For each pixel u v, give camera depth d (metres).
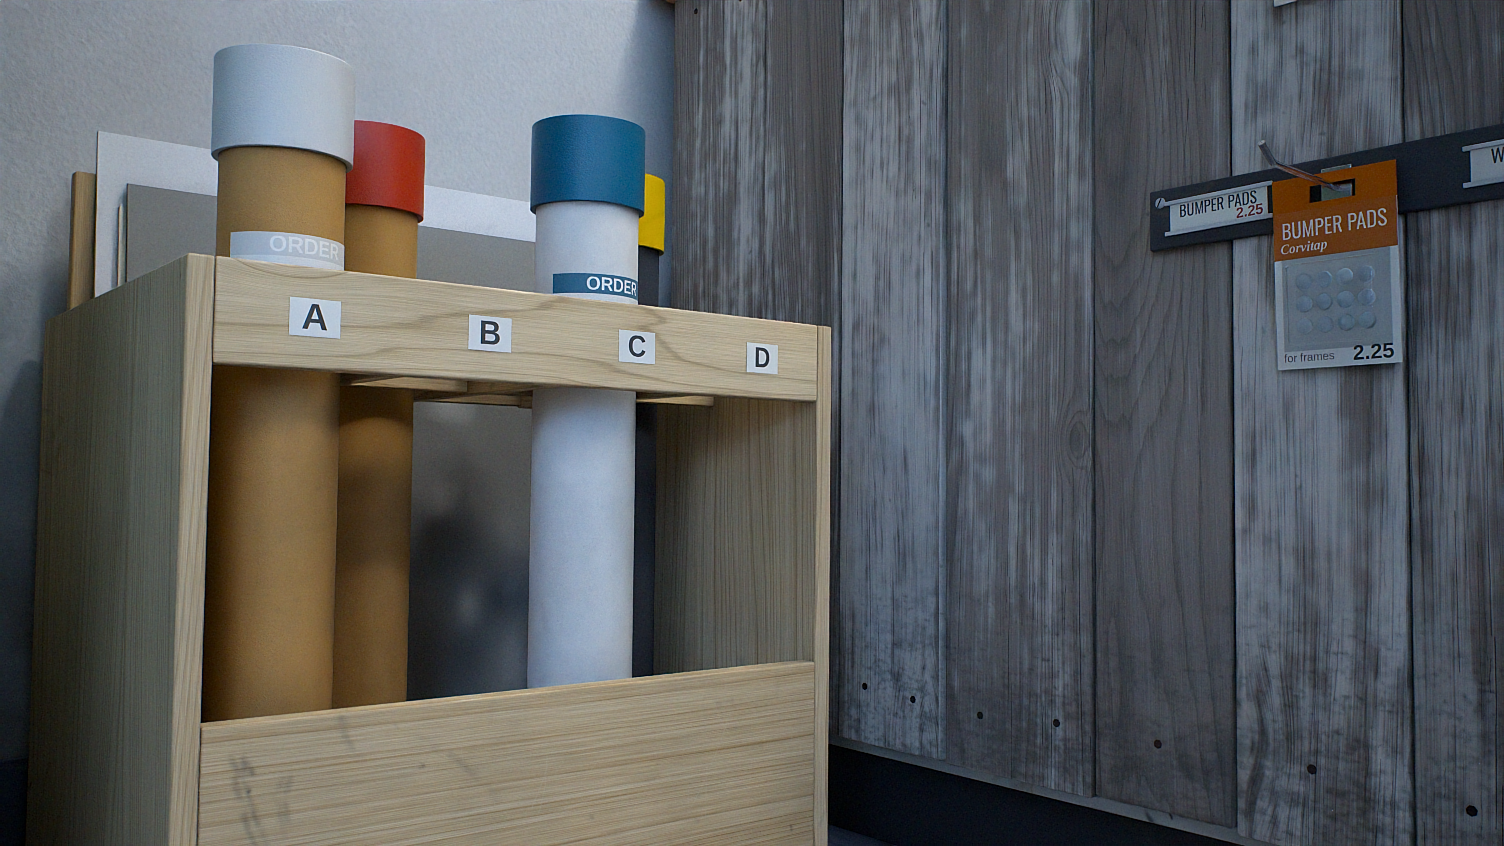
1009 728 1.020
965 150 1.080
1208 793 0.881
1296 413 0.839
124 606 0.774
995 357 1.046
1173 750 0.904
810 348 0.983
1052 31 1.013
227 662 0.754
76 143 1.062
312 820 0.730
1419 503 0.777
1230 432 0.881
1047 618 0.995
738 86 1.327
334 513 0.797
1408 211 0.784
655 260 1.096
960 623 1.064
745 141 1.314
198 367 0.698
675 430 1.132
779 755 0.950
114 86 1.082
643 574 1.072
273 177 0.768
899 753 1.132
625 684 0.867
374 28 1.230
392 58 1.241
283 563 0.761
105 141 1.023
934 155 1.102
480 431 1.193
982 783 1.106
